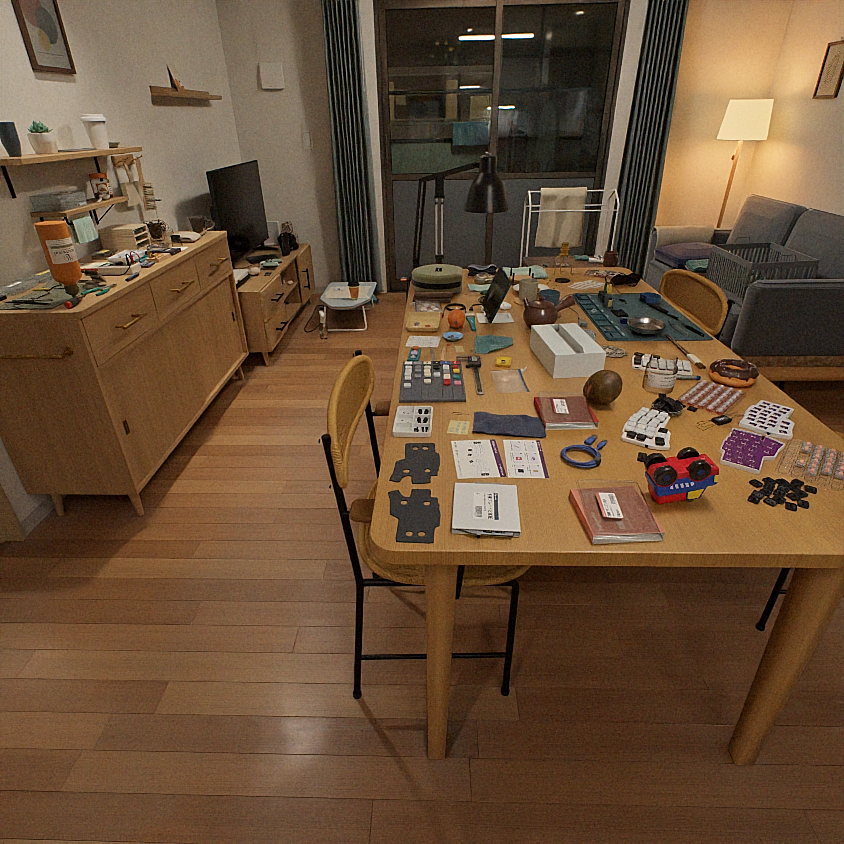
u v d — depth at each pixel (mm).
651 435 1039
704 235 3696
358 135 3847
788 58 3521
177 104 3042
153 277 1992
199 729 1299
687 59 3643
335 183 3970
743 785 1170
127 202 2470
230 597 1657
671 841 1082
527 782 1183
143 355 1950
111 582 1720
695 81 3704
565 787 1173
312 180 4090
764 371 1565
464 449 1037
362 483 2161
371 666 1440
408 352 1470
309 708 1340
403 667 1435
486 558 801
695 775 1189
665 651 1464
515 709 1329
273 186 4119
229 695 1374
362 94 3660
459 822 1118
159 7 2845
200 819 1131
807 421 1108
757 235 3302
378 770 1210
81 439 1796
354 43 3518
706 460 863
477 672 1419
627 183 3937
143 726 1308
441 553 799
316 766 1220
